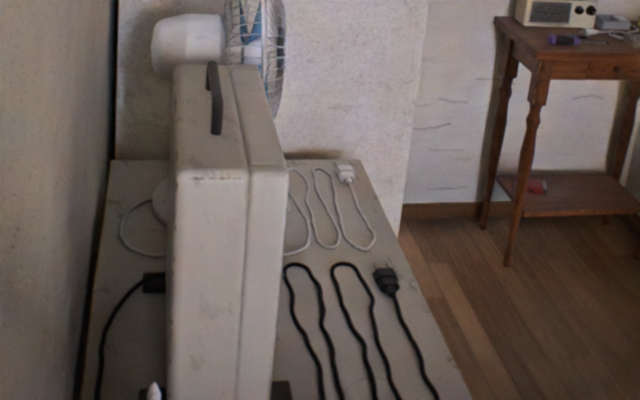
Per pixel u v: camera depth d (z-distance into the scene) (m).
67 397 0.869
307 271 1.167
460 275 2.587
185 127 0.876
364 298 1.126
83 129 0.992
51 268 0.702
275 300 0.841
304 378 0.964
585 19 2.661
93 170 1.186
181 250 0.802
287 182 0.806
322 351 1.013
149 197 1.320
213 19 1.221
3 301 0.469
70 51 0.808
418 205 2.875
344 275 1.173
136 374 0.939
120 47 1.460
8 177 0.477
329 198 1.379
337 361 0.999
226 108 0.934
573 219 3.000
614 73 2.535
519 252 2.750
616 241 2.879
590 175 2.912
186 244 0.800
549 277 2.625
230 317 0.835
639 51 2.499
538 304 2.479
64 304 0.820
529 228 2.908
